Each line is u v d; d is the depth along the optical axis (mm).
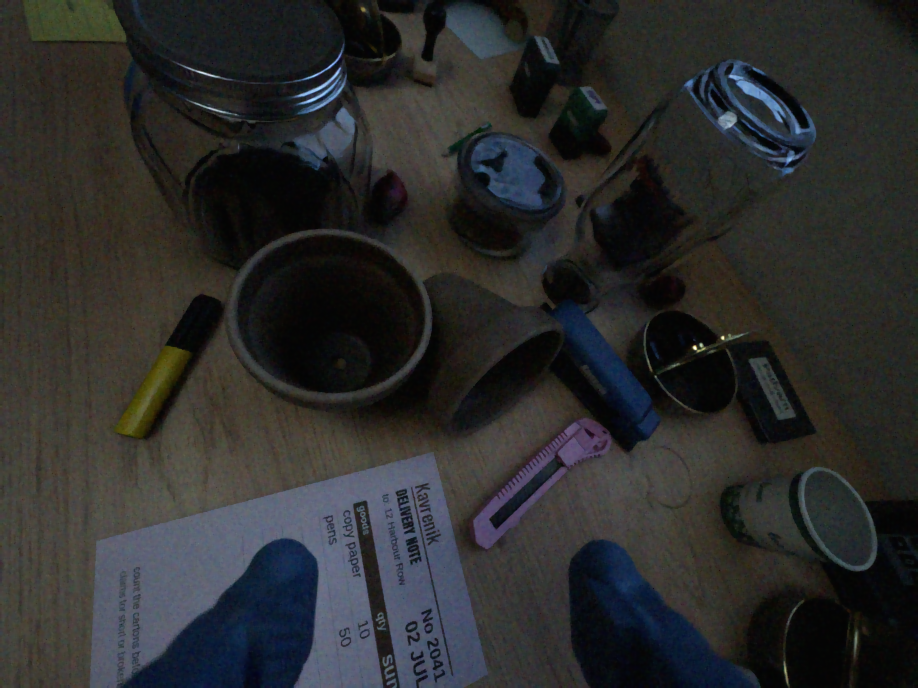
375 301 272
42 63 333
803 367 482
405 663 235
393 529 263
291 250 229
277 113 207
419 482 282
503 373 321
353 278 262
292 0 228
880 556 336
